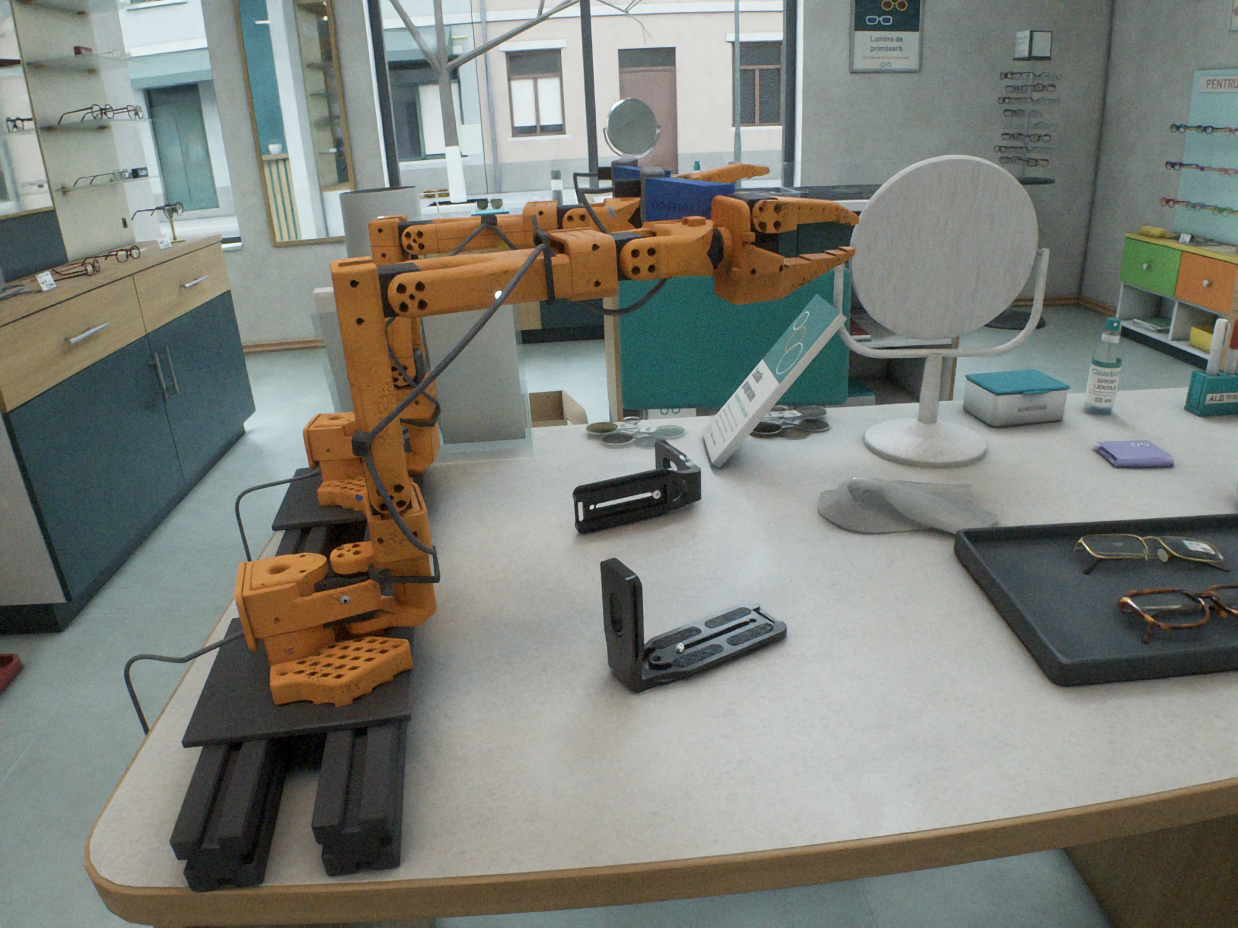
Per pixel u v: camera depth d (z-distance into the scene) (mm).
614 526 786
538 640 618
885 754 485
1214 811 442
